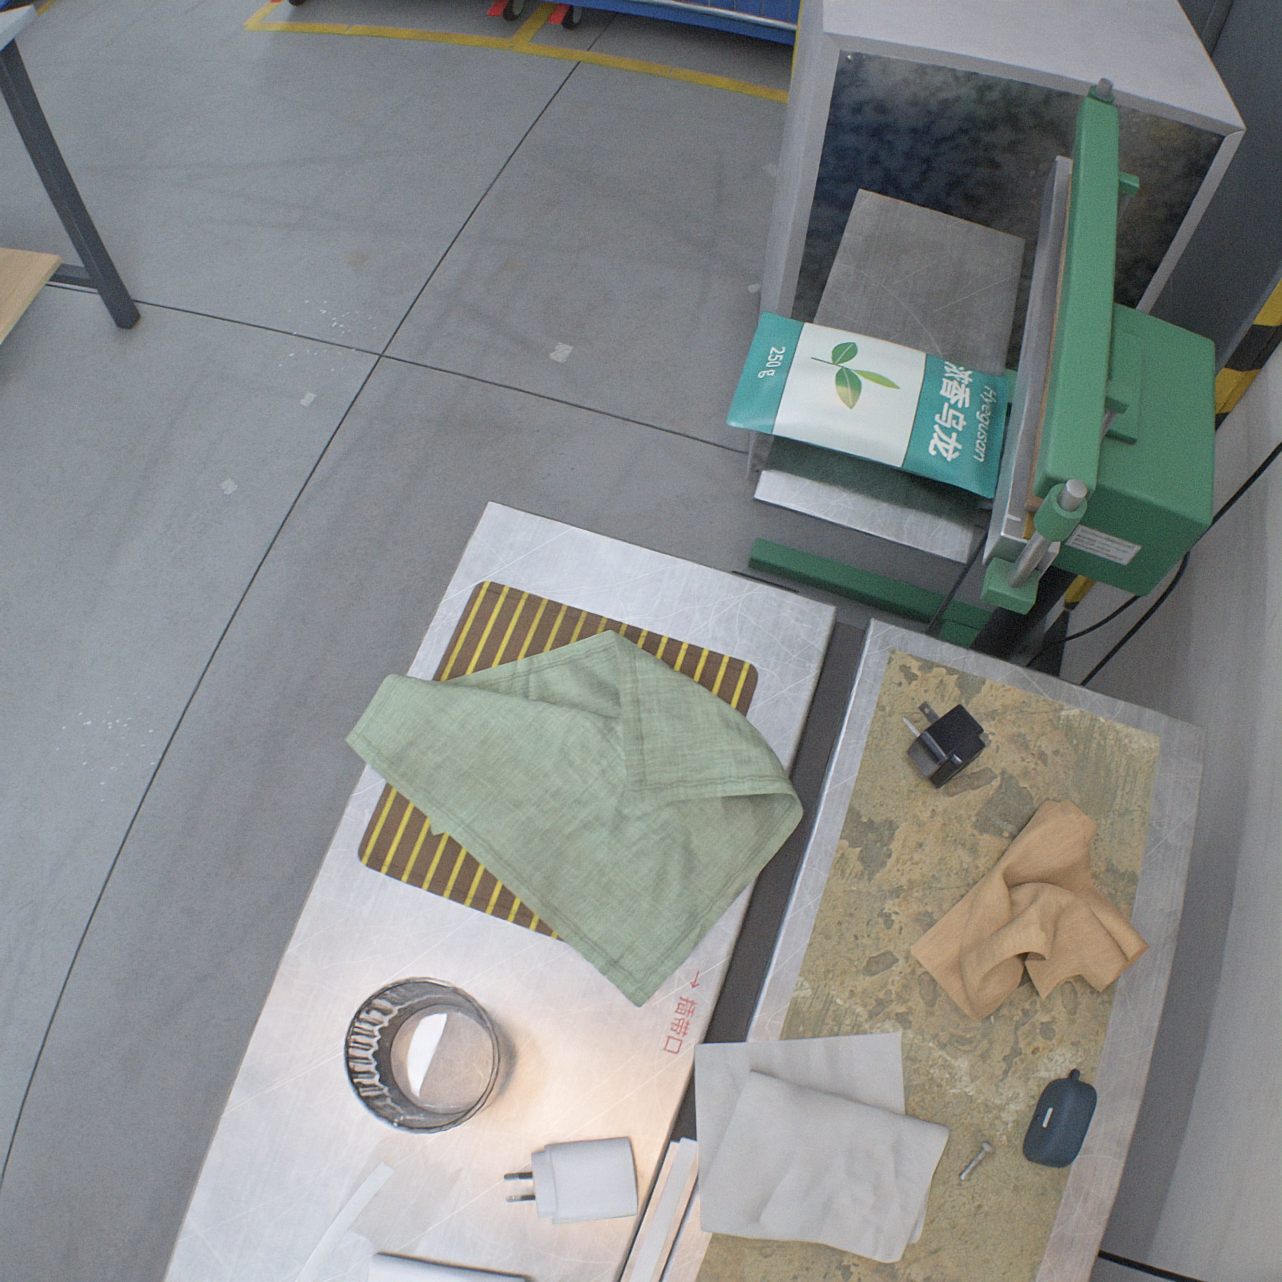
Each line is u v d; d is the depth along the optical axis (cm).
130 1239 117.2
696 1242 56.5
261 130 208.8
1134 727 70.6
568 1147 56.5
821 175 108.0
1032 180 103.1
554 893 65.1
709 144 204.4
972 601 160.0
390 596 159.1
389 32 225.2
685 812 67.4
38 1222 116.4
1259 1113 55.9
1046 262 78.9
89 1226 117.3
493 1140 59.0
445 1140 58.9
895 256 91.8
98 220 198.0
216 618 157.3
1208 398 81.1
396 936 64.2
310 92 214.7
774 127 207.5
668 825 67.1
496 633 72.7
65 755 147.2
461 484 167.7
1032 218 108.3
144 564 161.3
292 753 148.3
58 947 134.7
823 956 63.9
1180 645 100.9
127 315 180.2
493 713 69.2
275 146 205.9
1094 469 61.2
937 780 67.0
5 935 134.8
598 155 202.4
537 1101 60.1
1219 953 71.2
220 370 178.2
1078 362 64.8
